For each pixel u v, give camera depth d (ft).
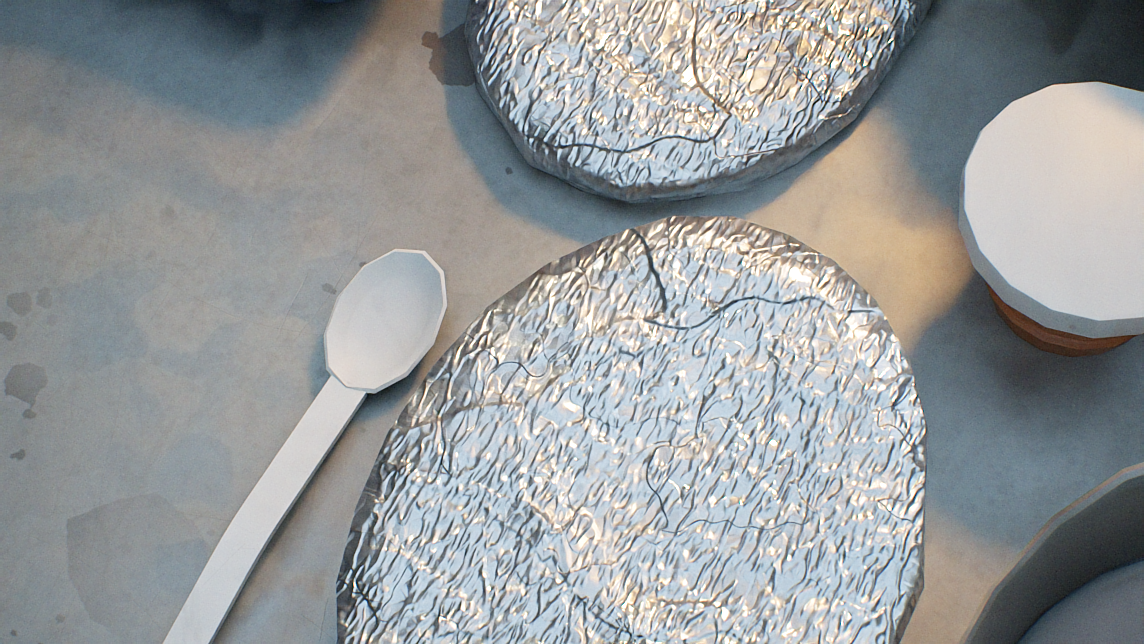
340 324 1.830
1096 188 1.735
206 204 1.901
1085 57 1.936
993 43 1.945
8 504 1.793
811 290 1.689
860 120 1.916
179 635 1.726
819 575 1.597
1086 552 1.672
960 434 1.795
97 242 1.889
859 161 1.900
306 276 1.870
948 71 1.934
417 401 1.665
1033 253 1.714
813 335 1.673
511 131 1.896
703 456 1.639
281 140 1.925
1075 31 1.948
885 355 1.668
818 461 1.635
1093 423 1.795
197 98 1.945
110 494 1.795
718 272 1.698
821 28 1.905
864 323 1.678
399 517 1.625
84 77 1.958
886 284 1.852
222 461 1.804
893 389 1.657
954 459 1.786
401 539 1.617
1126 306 1.693
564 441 1.647
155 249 1.885
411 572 1.607
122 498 1.793
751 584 1.599
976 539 1.758
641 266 1.701
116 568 1.768
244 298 1.864
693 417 1.653
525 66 1.896
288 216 1.894
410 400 1.666
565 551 1.613
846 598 1.589
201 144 1.926
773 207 1.884
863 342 1.671
